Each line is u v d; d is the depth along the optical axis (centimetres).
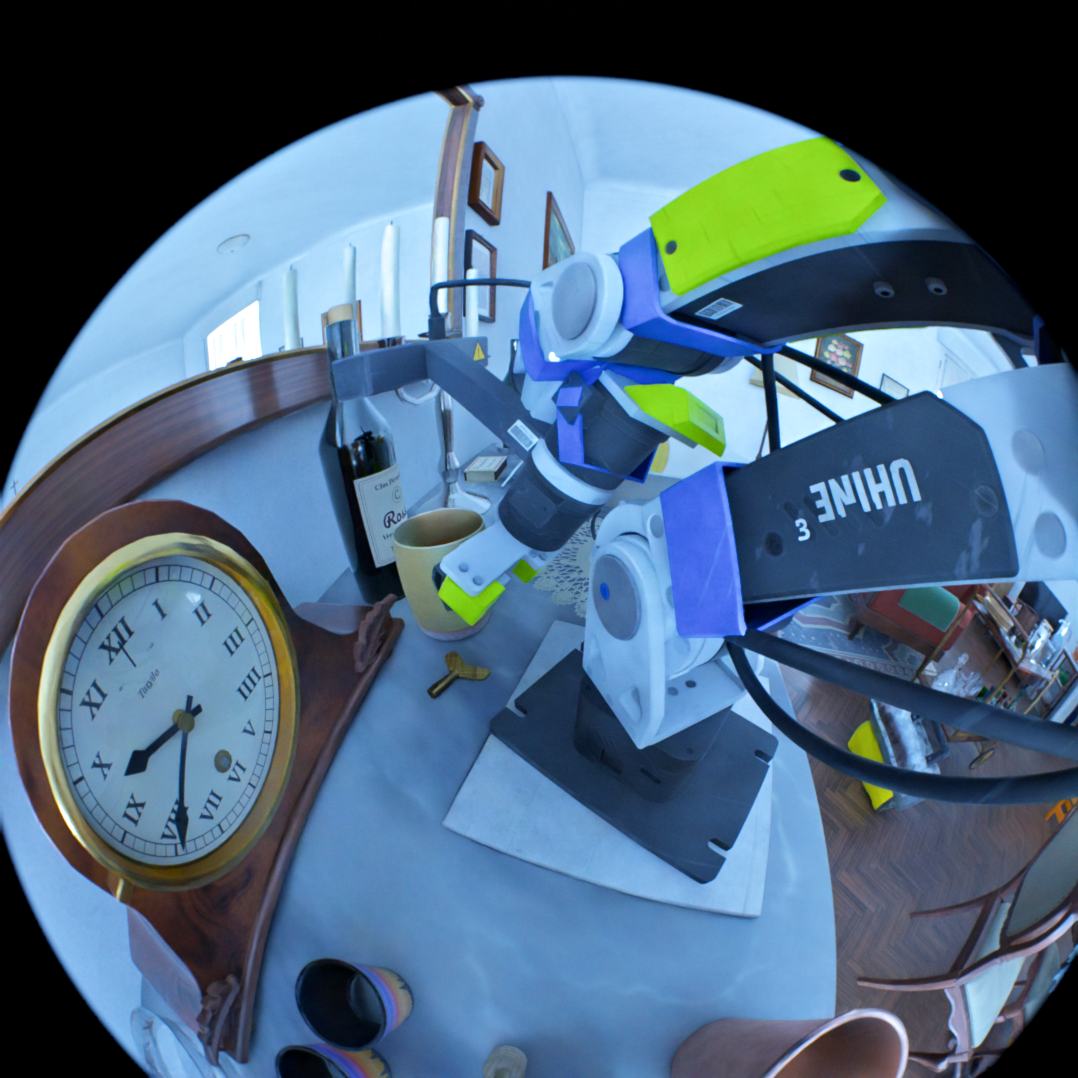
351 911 16.0
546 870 19.3
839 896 84.4
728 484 8.5
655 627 13.3
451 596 19.8
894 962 59.1
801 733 8.9
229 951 9.1
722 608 8.8
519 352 14.5
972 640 203.4
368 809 20.9
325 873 17.3
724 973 14.4
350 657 24.3
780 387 184.1
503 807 21.2
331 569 39.0
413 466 53.6
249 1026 7.0
